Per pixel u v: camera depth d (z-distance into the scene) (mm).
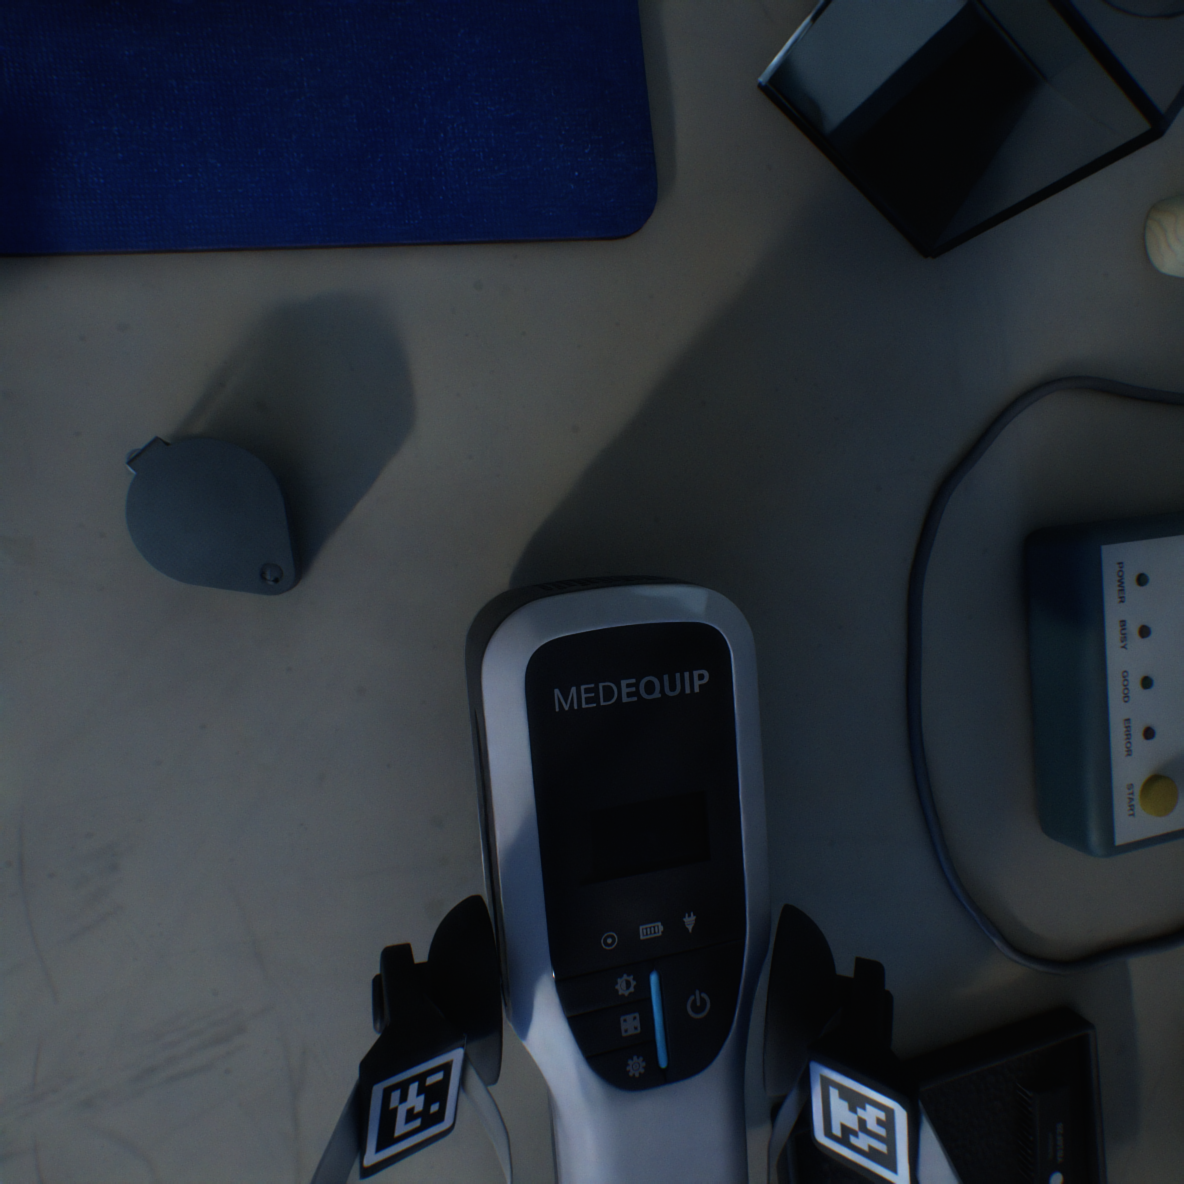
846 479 245
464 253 211
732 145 230
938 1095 257
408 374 209
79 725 192
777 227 235
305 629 205
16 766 188
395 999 156
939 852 257
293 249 199
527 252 215
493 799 167
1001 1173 265
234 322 197
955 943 264
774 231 235
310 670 205
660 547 230
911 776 256
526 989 169
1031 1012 274
